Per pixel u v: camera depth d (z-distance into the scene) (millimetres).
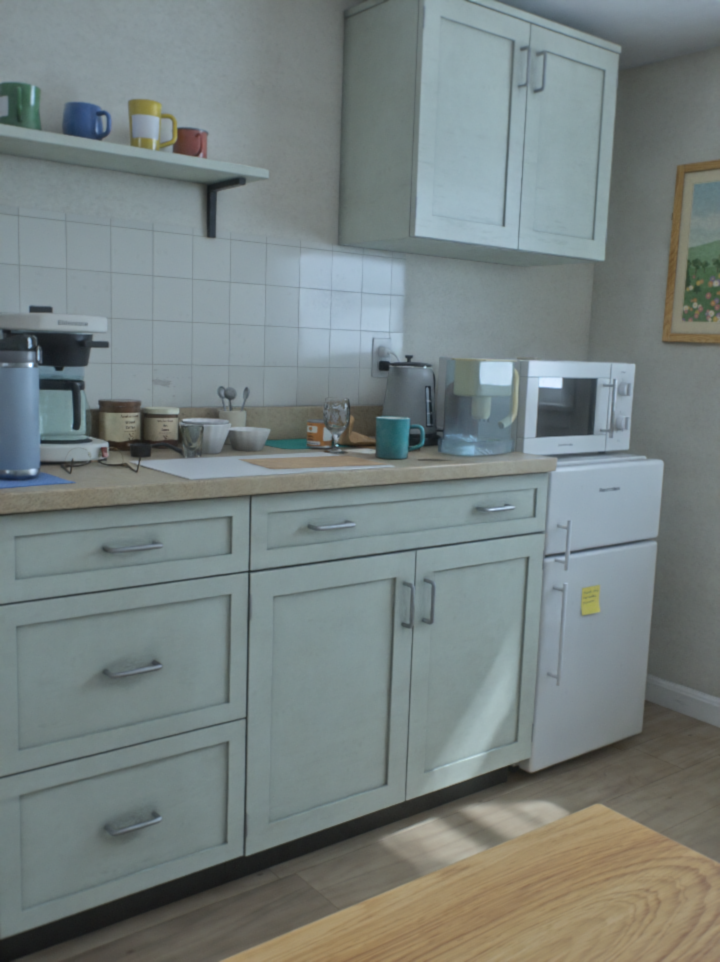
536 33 2535
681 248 3014
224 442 2387
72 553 1654
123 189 2237
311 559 1968
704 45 2899
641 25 2745
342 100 2572
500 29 2454
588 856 789
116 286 2254
